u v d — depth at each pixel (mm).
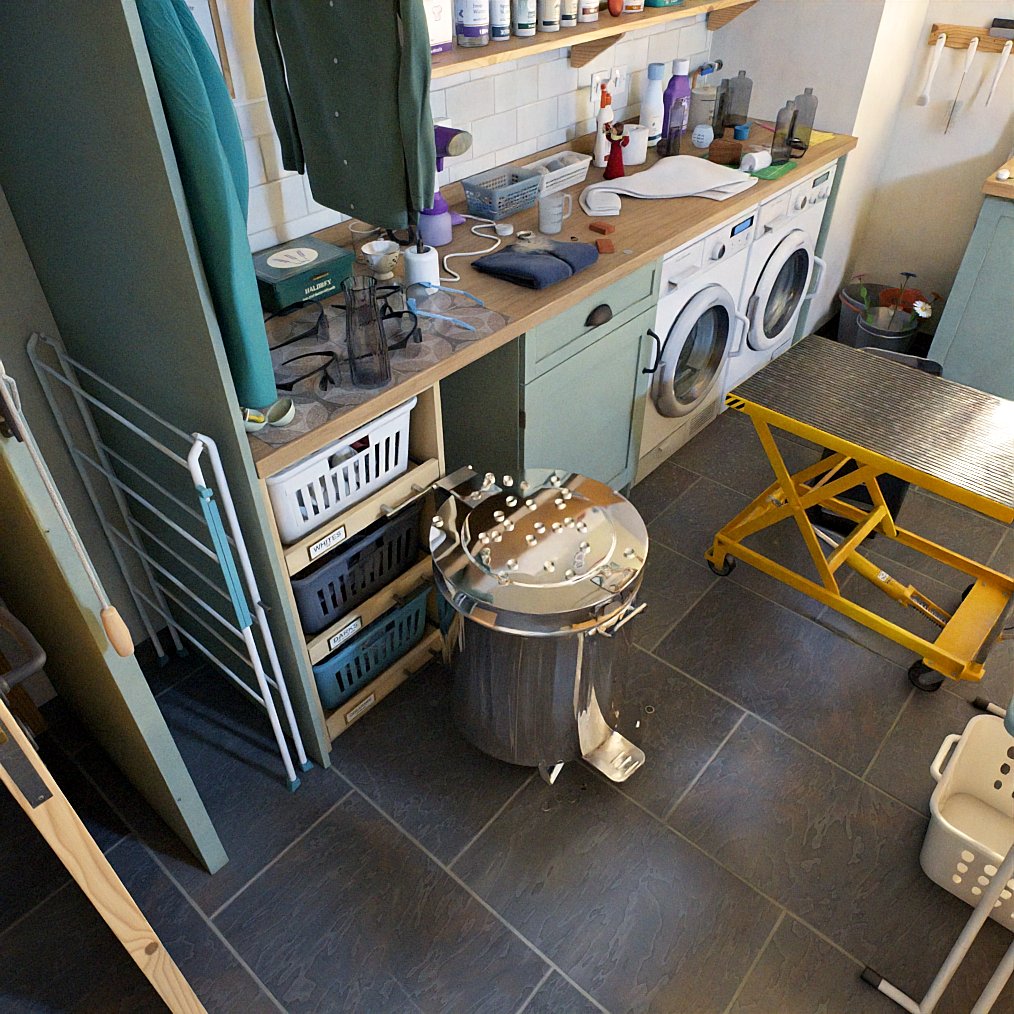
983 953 1626
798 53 2903
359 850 1801
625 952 1632
